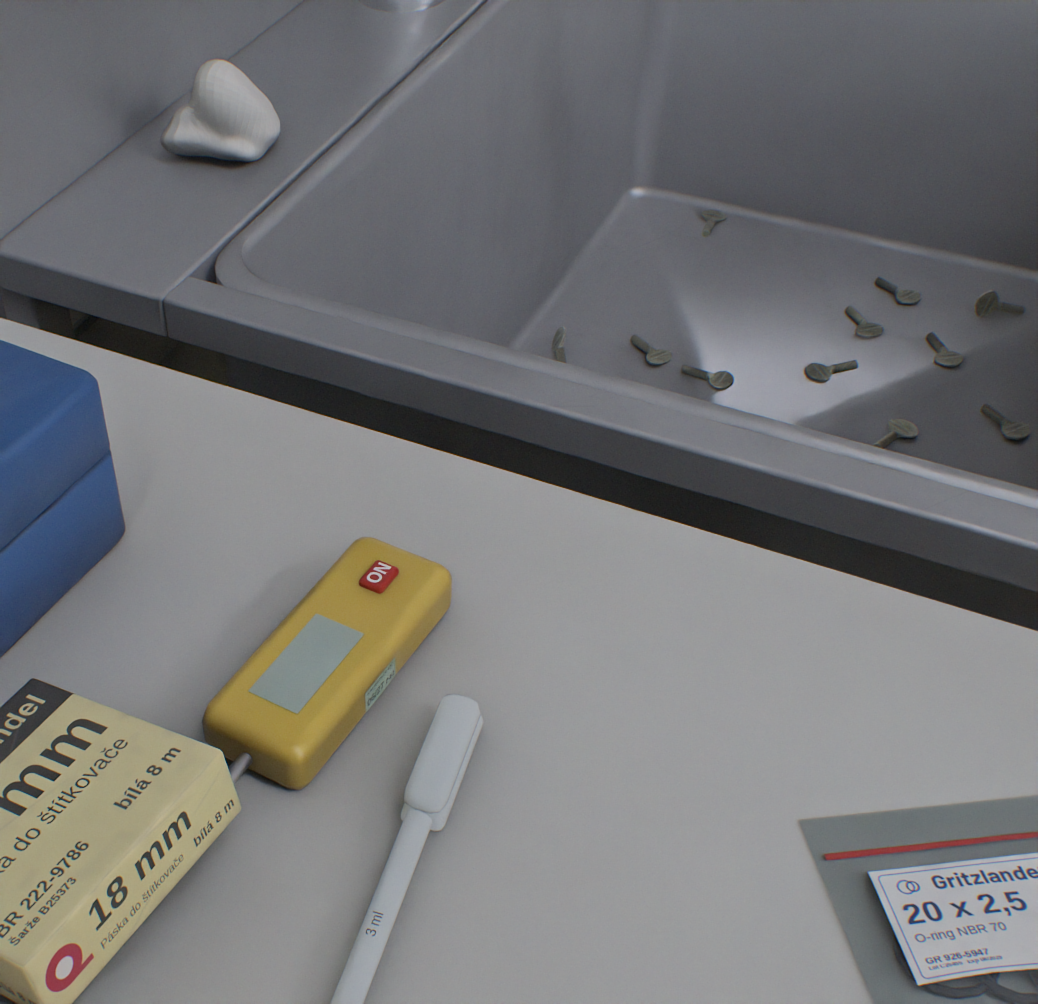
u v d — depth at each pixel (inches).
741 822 14.93
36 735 14.82
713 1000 13.53
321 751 15.25
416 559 16.87
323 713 15.29
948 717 15.79
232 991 13.80
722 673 16.37
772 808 15.04
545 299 40.14
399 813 15.18
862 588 17.22
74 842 13.55
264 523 18.46
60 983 12.99
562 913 14.25
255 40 30.25
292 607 17.38
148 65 27.21
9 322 21.88
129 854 13.35
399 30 30.31
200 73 25.39
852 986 13.57
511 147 34.23
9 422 16.12
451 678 16.48
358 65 29.24
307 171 26.31
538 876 14.57
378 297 30.12
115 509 17.89
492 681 16.42
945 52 37.56
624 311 39.83
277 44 30.07
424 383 22.03
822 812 14.98
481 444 23.35
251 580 17.74
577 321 39.58
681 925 14.11
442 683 16.43
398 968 13.90
